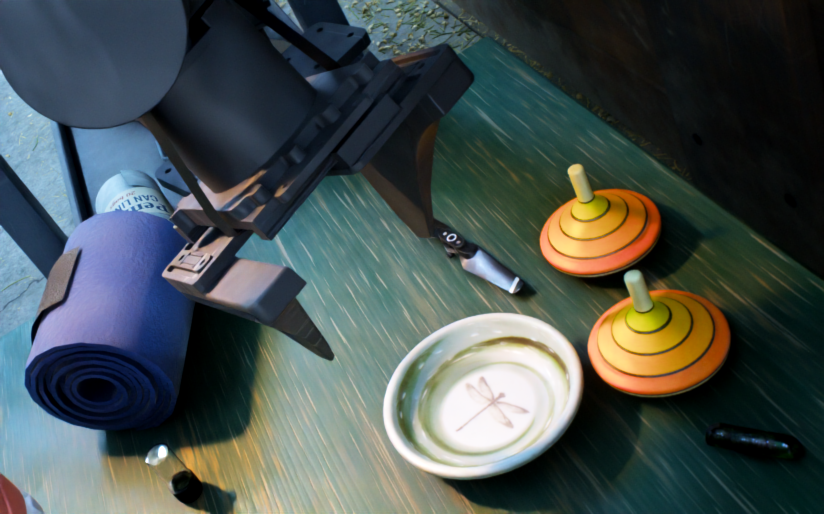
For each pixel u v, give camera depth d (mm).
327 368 569
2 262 2038
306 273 638
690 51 1043
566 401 454
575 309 510
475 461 463
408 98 356
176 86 358
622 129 1401
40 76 292
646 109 1297
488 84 683
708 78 1040
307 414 551
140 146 1674
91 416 603
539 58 1582
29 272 1954
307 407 555
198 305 671
